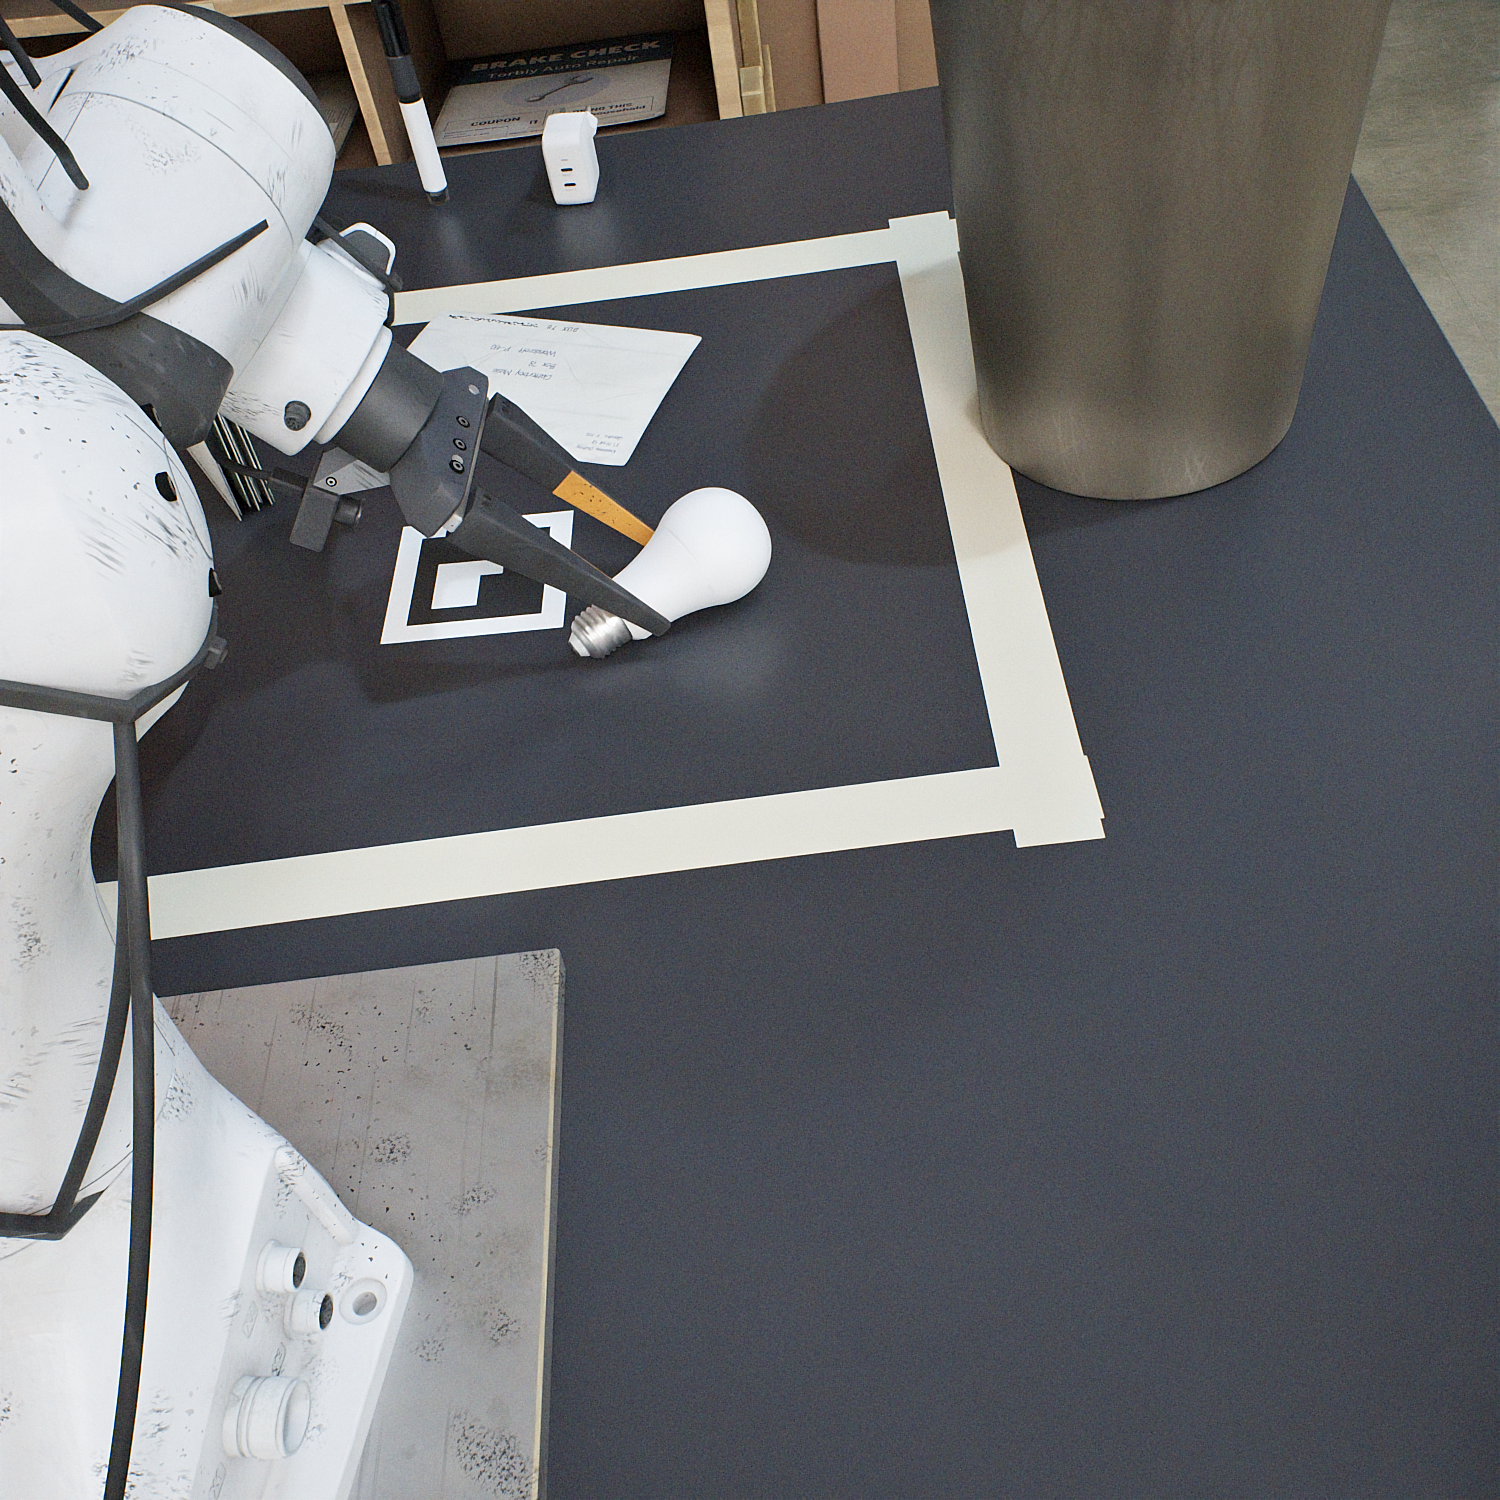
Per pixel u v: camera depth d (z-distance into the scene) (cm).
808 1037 71.4
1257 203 78.5
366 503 100.8
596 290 113.7
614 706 86.5
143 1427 53.4
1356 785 77.1
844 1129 68.3
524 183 124.5
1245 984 70.7
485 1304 63.4
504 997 72.7
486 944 76.9
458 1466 59.6
